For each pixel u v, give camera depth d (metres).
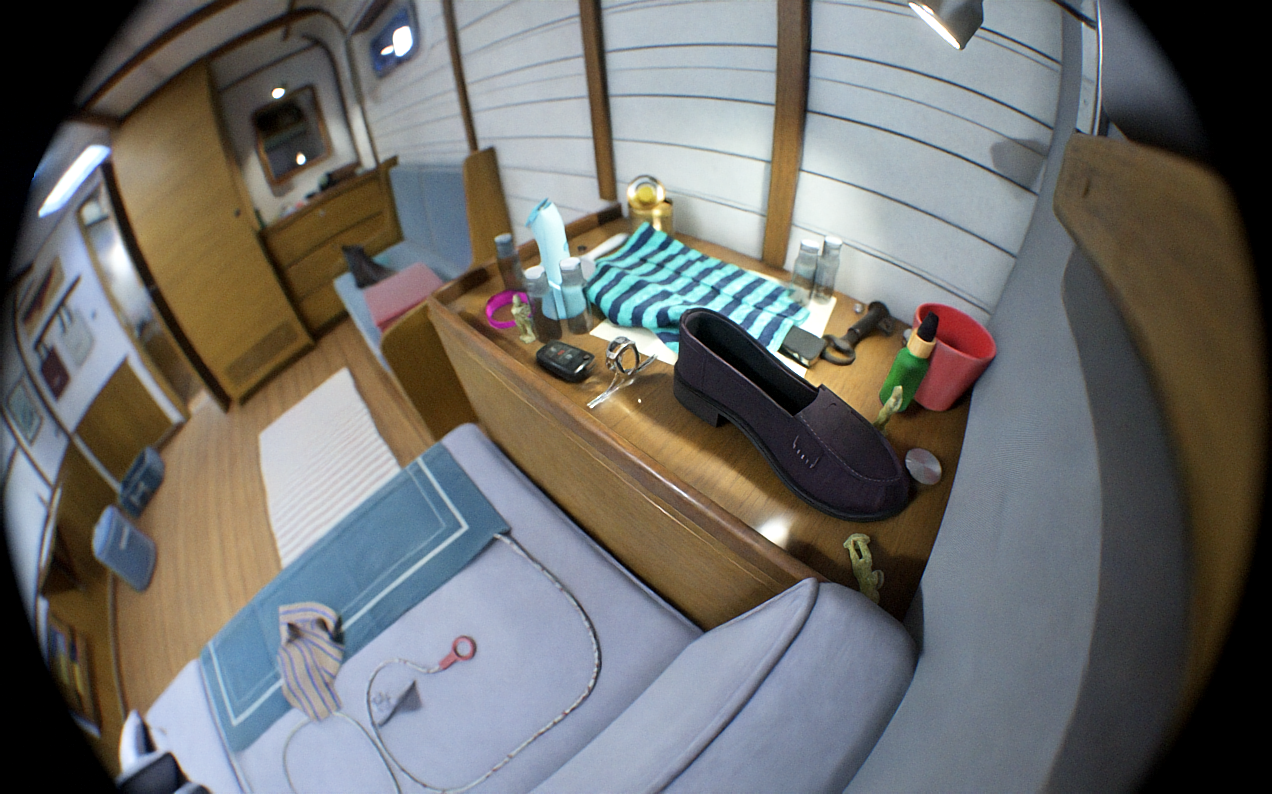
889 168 0.386
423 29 0.738
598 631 0.525
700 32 0.415
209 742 0.241
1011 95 0.197
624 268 0.606
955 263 0.393
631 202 0.619
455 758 0.379
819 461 0.303
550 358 0.459
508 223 1.128
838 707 0.135
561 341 0.482
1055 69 0.122
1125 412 0.068
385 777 0.336
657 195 0.607
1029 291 0.241
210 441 1.483
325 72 1.380
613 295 0.519
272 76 1.100
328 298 1.956
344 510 1.185
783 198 0.515
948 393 0.353
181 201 0.837
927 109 0.295
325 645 0.466
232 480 1.285
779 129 0.444
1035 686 0.056
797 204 0.523
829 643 0.158
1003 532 0.146
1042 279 0.209
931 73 0.258
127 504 0.958
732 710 0.144
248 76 0.951
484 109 0.861
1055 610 0.070
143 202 0.616
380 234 1.622
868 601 0.177
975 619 0.125
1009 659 0.080
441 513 0.670
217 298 1.274
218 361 1.409
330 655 0.460
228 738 0.274
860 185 0.433
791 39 0.335
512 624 0.533
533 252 0.684
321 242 1.747
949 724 0.087
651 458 0.339
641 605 0.549
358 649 0.482
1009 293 0.317
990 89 0.214
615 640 0.514
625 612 0.543
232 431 1.524
